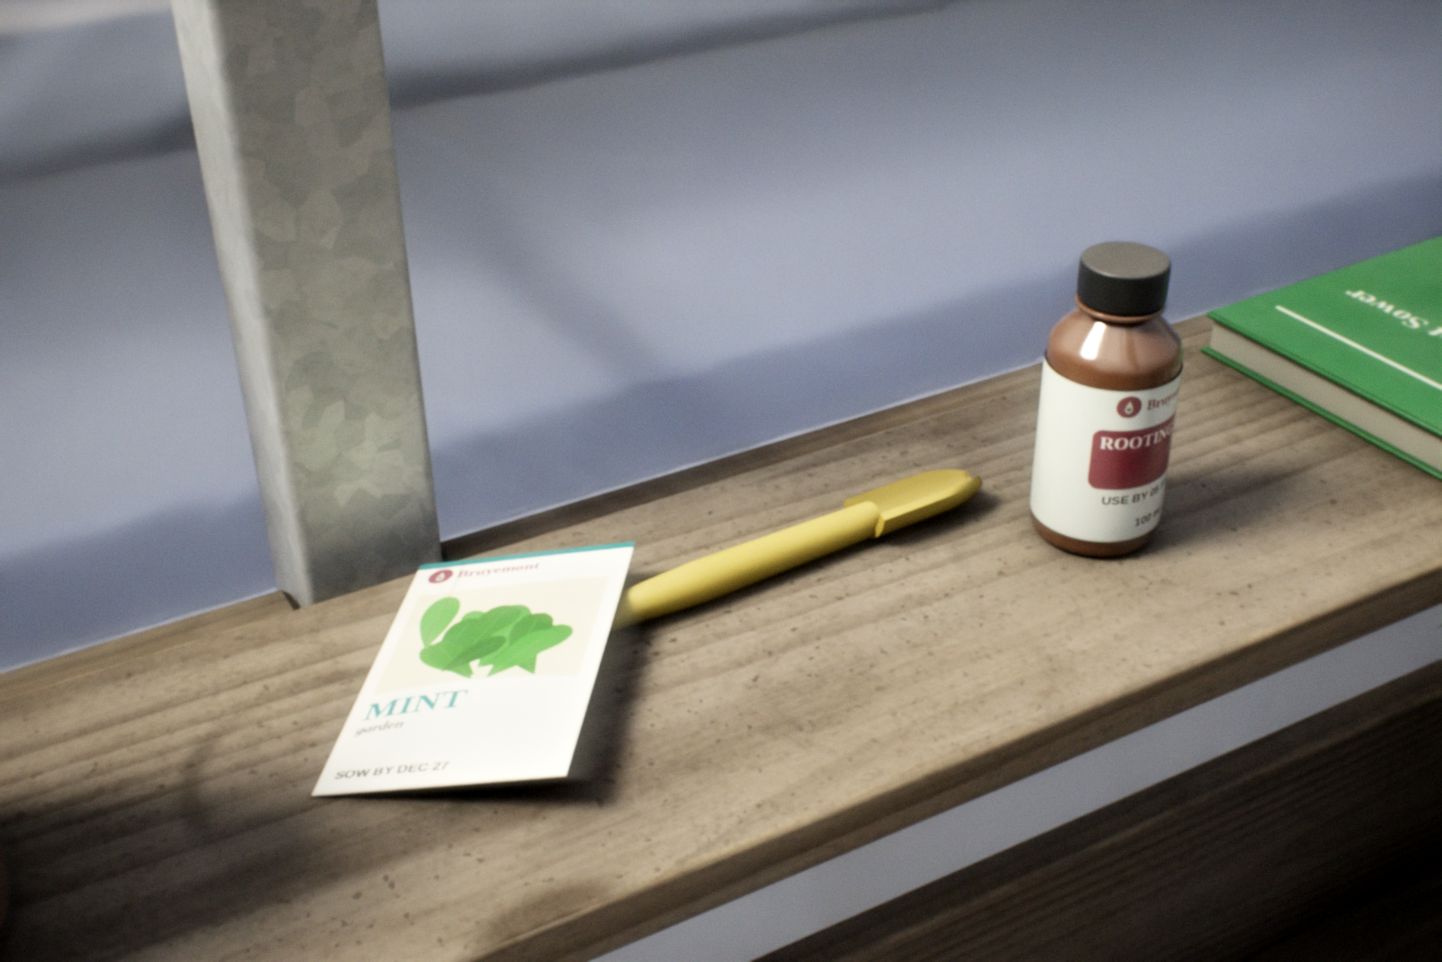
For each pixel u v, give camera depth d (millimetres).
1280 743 800
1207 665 539
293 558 590
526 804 484
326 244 531
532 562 569
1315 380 663
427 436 583
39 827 479
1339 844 850
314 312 540
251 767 499
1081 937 772
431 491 593
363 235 536
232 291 558
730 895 477
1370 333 680
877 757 499
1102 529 573
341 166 522
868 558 585
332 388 555
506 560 574
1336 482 622
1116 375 544
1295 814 815
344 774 492
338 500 576
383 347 558
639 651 543
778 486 624
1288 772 794
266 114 503
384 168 529
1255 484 622
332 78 508
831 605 562
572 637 525
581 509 647
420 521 596
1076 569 578
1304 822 823
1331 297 708
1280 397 675
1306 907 864
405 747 495
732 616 558
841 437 689
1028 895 736
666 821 478
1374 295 709
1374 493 616
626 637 549
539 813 481
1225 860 803
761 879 480
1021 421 662
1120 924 784
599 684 529
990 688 525
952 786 503
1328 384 658
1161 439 561
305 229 526
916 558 585
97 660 572
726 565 561
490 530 635
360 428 567
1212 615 555
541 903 452
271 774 496
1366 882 883
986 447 646
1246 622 552
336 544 584
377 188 531
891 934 704
